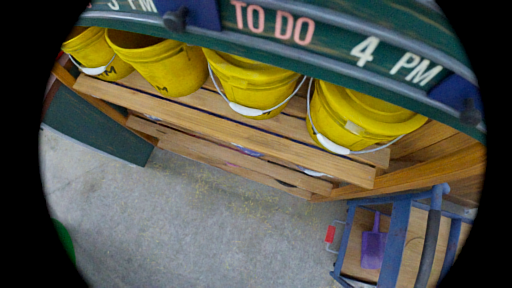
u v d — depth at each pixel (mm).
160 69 487
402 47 135
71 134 776
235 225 1301
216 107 624
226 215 1320
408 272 639
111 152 1057
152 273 1189
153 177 1391
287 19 160
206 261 1226
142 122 1006
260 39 189
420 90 175
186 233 1278
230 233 1285
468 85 136
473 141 654
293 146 587
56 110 666
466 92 143
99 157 1429
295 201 1356
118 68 612
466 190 1069
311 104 527
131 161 1252
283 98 521
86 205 1310
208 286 1177
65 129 737
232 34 191
